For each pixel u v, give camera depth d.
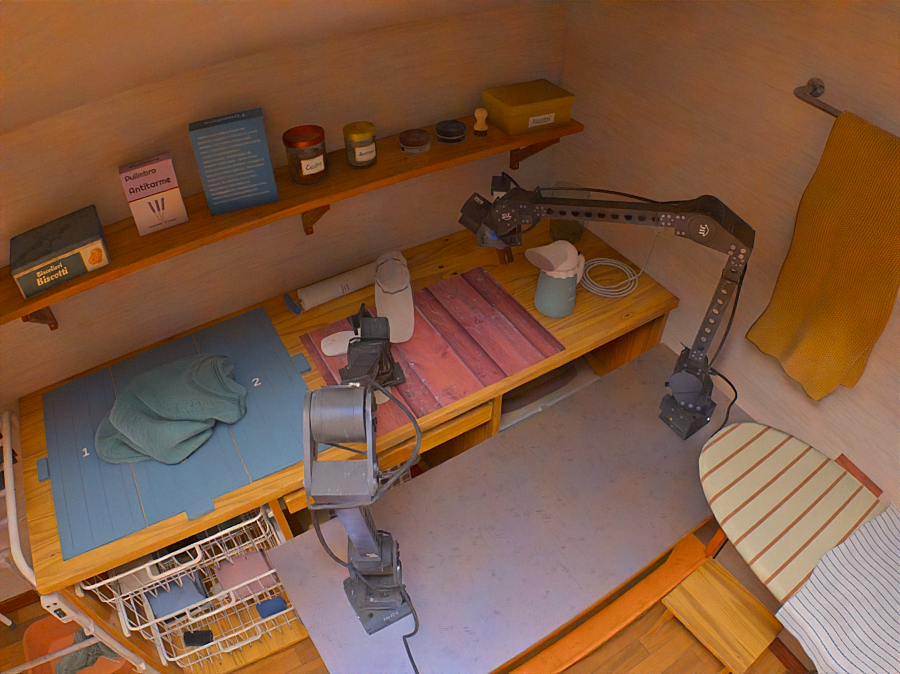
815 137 1.039
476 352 1.425
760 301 1.324
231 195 1.203
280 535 1.457
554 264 1.350
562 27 1.536
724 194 1.307
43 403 1.297
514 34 1.477
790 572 0.995
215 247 1.408
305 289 1.520
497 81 1.544
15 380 1.287
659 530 1.191
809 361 1.125
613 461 1.324
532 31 1.498
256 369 1.384
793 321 1.138
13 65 0.439
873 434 1.135
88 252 1.064
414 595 1.103
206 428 1.185
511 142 1.441
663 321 1.628
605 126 1.569
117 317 1.364
